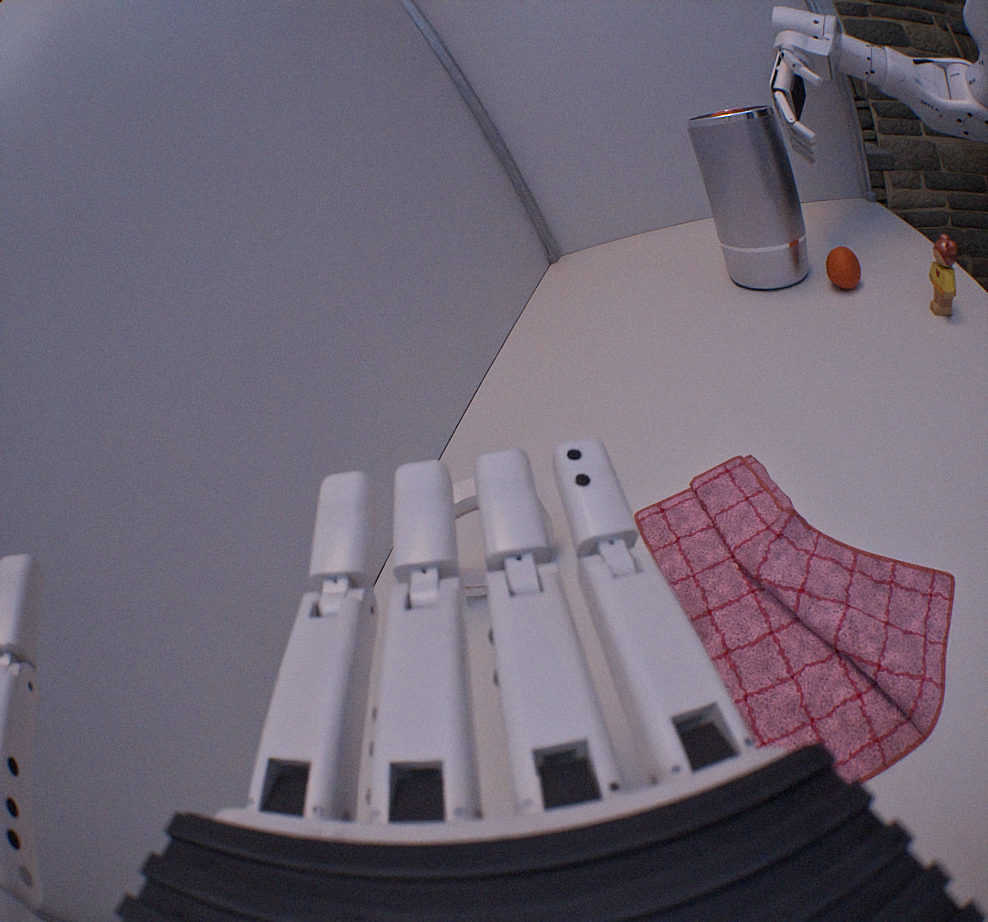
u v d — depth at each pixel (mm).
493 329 624
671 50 430
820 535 210
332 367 374
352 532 88
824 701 155
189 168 227
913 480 198
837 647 163
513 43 498
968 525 153
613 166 656
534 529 86
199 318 259
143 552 216
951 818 61
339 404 380
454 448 499
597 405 426
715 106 488
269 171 298
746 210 355
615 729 210
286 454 329
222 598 265
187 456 252
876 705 134
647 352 449
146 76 154
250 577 289
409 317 469
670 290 525
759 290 430
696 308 465
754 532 238
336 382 378
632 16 397
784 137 475
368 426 410
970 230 738
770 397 318
